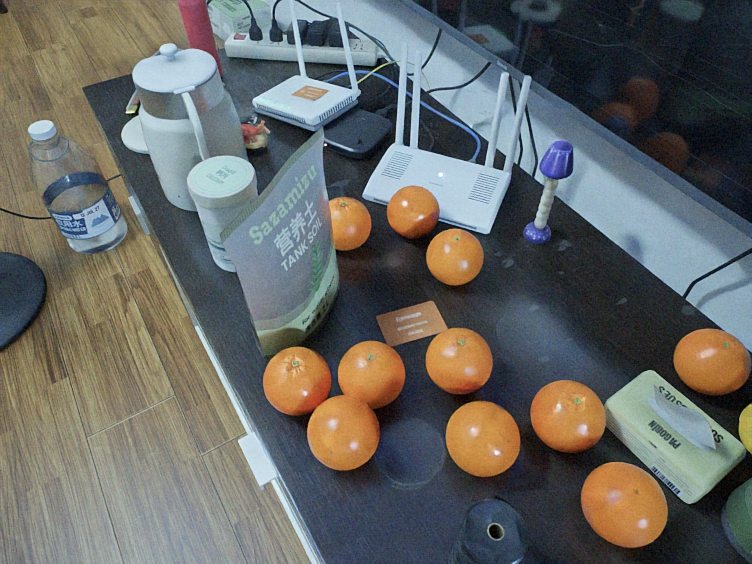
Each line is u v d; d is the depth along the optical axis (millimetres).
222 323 755
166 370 1282
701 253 799
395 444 643
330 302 758
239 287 796
